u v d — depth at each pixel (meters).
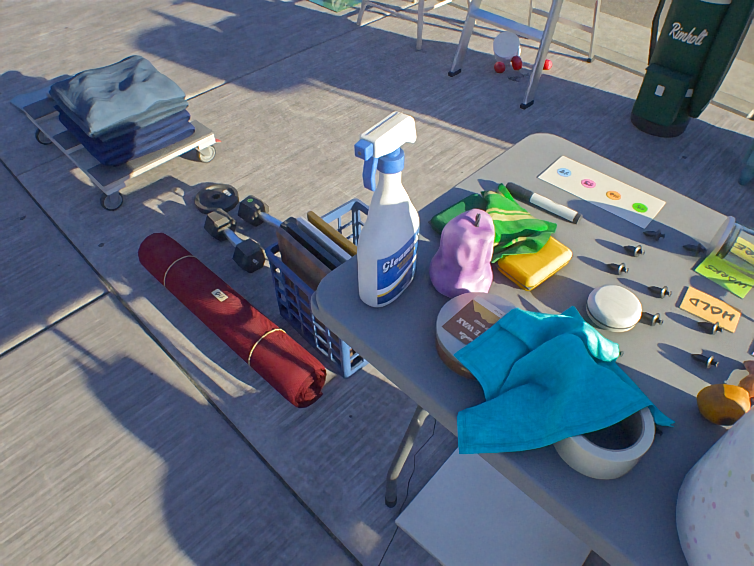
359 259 0.711
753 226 1.984
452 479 1.332
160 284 1.791
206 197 2.071
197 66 2.813
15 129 2.429
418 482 1.349
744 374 0.693
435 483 1.325
